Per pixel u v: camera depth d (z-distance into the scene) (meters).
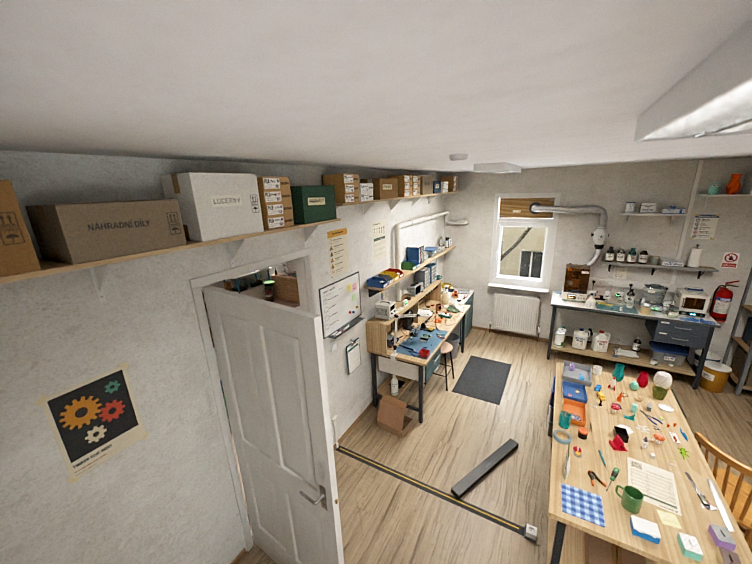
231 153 1.454
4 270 0.959
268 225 1.841
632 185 4.120
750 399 3.684
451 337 4.903
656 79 0.571
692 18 0.352
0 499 1.206
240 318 1.653
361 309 3.364
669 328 3.833
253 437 1.933
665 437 2.060
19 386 1.217
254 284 7.446
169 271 1.645
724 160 3.648
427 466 2.966
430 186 4.041
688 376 4.145
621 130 1.183
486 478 2.824
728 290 3.842
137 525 1.645
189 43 0.368
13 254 0.971
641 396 2.451
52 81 0.472
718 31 0.387
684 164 3.832
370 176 3.231
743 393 3.789
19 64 0.408
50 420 1.304
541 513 2.511
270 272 8.017
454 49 0.411
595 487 1.744
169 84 0.503
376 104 0.674
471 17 0.333
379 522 2.488
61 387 1.324
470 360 4.696
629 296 4.249
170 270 1.649
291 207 1.983
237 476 2.159
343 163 2.322
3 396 1.183
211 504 2.019
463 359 4.738
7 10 0.290
